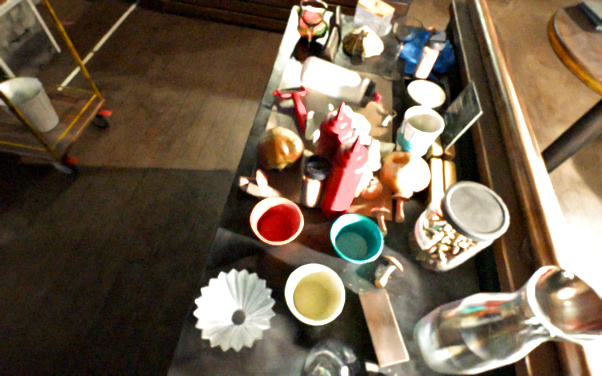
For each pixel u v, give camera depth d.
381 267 0.576
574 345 0.440
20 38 1.848
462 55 0.875
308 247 0.585
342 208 0.585
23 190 1.588
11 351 1.216
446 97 0.813
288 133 0.649
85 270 1.403
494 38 0.852
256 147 0.704
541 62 2.630
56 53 2.151
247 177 0.637
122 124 1.876
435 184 0.648
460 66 0.875
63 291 1.348
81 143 1.776
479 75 0.822
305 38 0.949
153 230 1.533
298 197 0.639
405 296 0.551
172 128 1.893
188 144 1.838
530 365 0.452
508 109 0.702
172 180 1.696
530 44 2.770
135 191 1.640
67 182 1.634
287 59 0.886
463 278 0.579
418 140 0.653
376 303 0.494
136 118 1.911
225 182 1.718
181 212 1.598
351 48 0.914
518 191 0.605
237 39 2.435
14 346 1.225
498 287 0.577
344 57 0.914
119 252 1.460
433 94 0.806
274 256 0.570
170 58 2.243
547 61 2.647
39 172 1.652
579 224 1.771
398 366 0.491
